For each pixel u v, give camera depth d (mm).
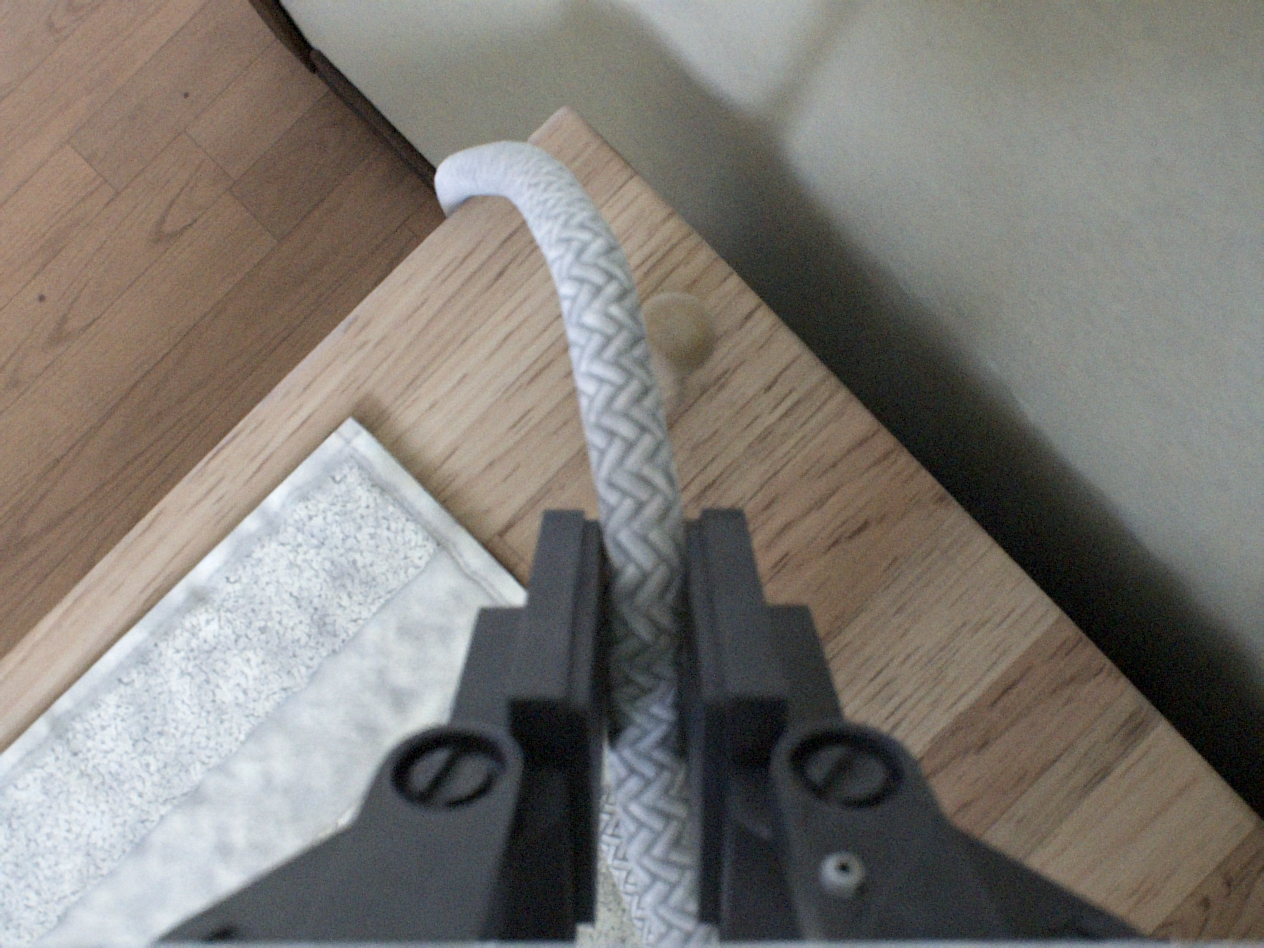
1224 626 273
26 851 235
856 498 246
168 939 68
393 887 66
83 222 1072
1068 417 246
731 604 95
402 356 240
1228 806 253
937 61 172
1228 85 125
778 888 78
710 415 244
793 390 245
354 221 1084
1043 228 187
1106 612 353
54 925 236
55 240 1071
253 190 1079
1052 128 161
